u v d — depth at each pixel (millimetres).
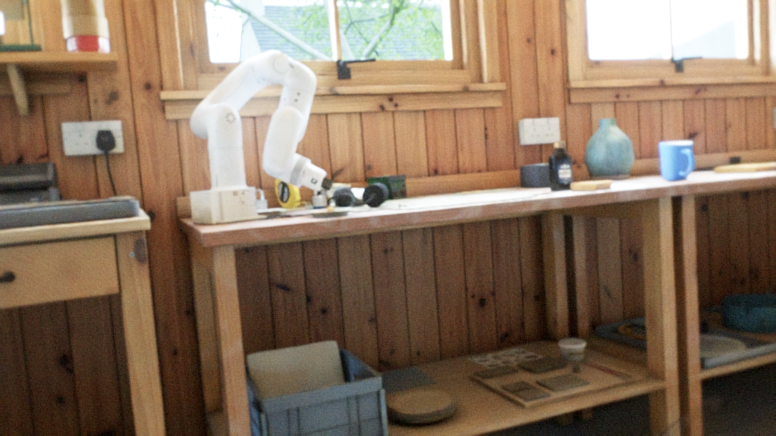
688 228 1870
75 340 1824
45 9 1745
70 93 1782
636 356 2114
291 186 1898
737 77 2657
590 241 2462
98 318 1844
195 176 1921
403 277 2185
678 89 2567
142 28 1848
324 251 2079
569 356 2073
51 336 1802
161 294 1903
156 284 1896
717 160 2654
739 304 2475
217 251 1386
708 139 2655
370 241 2137
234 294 1403
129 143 1850
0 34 1632
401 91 2116
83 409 1841
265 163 1625
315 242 2066
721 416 2328
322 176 1660
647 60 2582
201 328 1861
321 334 2089
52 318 1800
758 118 2753
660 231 1834
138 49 1847
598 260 2480
